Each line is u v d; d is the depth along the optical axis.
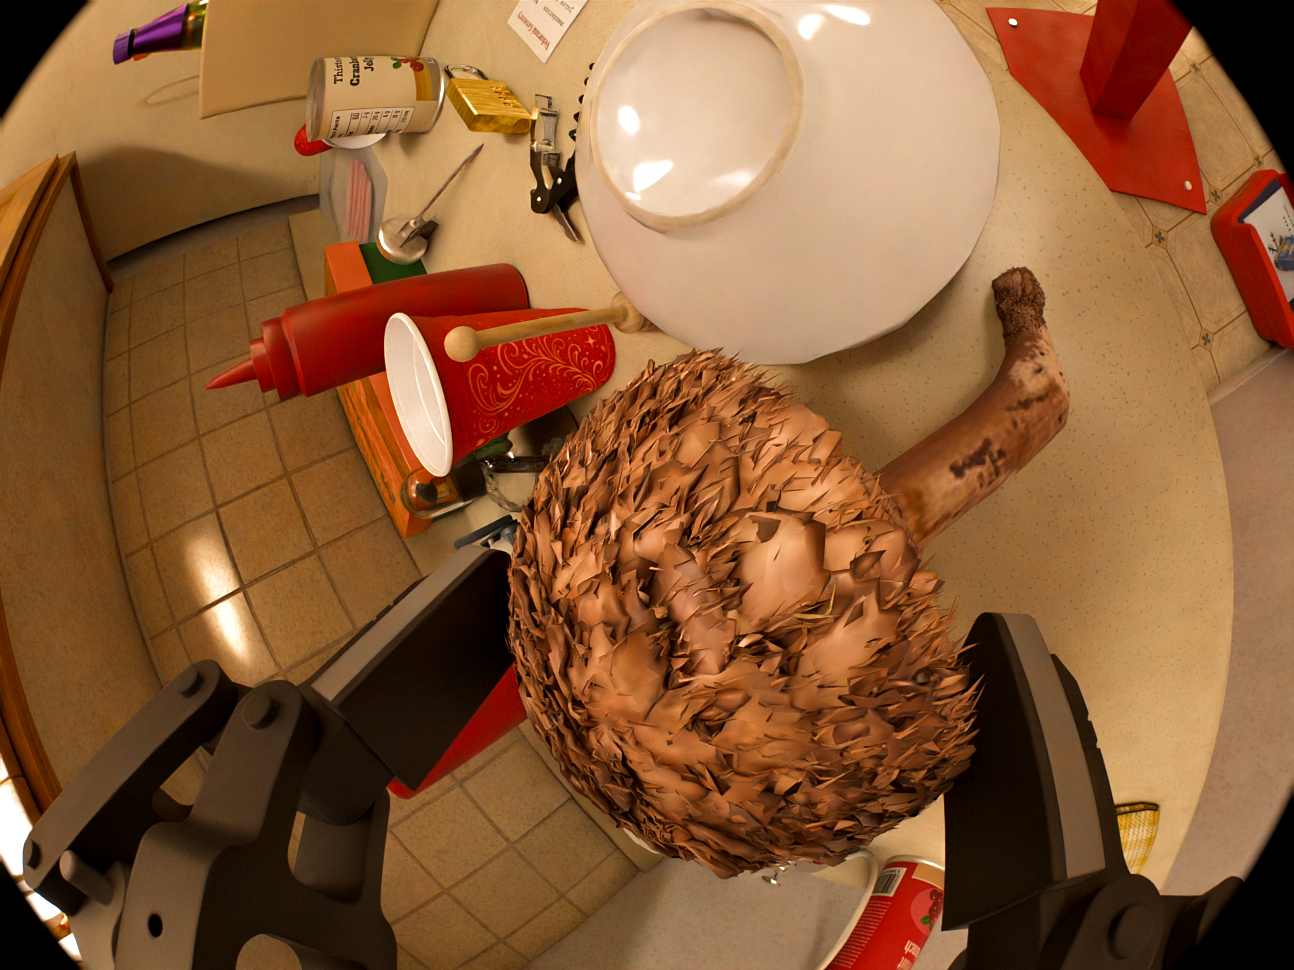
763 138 0.056
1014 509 0.116
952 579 0.143
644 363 0.220
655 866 0.460
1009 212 0.080
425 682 0.051
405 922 0.291
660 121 0.067
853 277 0.066
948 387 0.121
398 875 0.321
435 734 0.053
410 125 0.248
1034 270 0.083
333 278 0.305
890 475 0.069
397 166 0.334
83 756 0.085
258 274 0.483
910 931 0.144
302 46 0.152
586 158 0.090
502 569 0.068
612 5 0.124
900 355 0.130
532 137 0.183
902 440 0.141
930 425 0.131
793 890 0.312
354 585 0.443
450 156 0.264
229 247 0.459
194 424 0.378
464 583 0.059
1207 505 0.051
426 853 0.352
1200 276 0.221
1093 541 0.093
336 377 0.198
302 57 0.162
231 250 0.460
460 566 0.062
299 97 0.198
